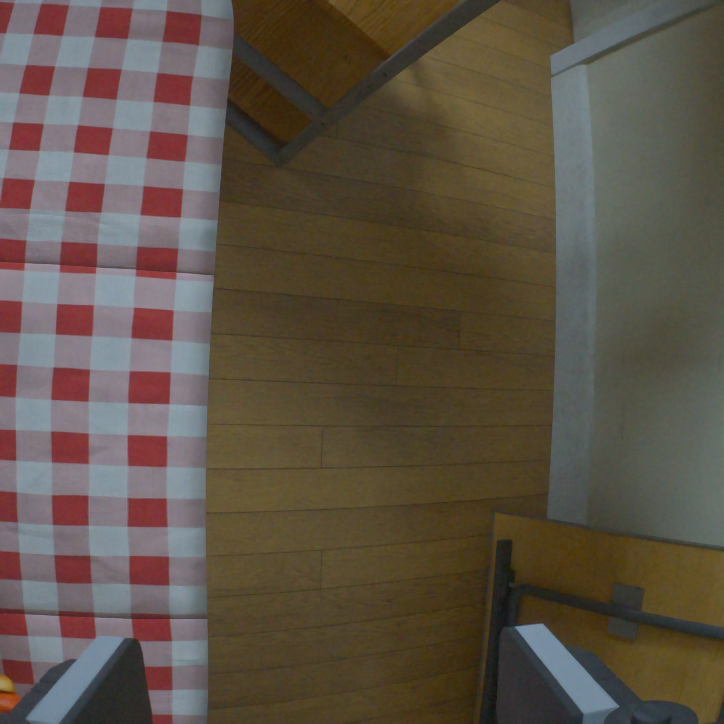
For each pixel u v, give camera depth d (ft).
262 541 4.145
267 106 3.977
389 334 4.561
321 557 4.319
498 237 4.983
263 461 4.161
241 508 4.091
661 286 4.293
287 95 3.408
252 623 4.099
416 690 4.628
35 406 1.444
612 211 4.735
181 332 1.566
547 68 5.284
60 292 1.470
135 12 1.505
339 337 4.400
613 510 4.580
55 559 1.447
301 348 4.284
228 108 3.997
